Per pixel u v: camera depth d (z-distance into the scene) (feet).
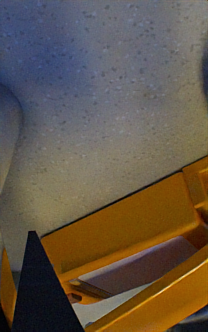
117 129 0.475
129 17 0.360
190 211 0.506
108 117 0.458
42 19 0.350
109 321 0.490
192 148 0.521
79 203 0.585
